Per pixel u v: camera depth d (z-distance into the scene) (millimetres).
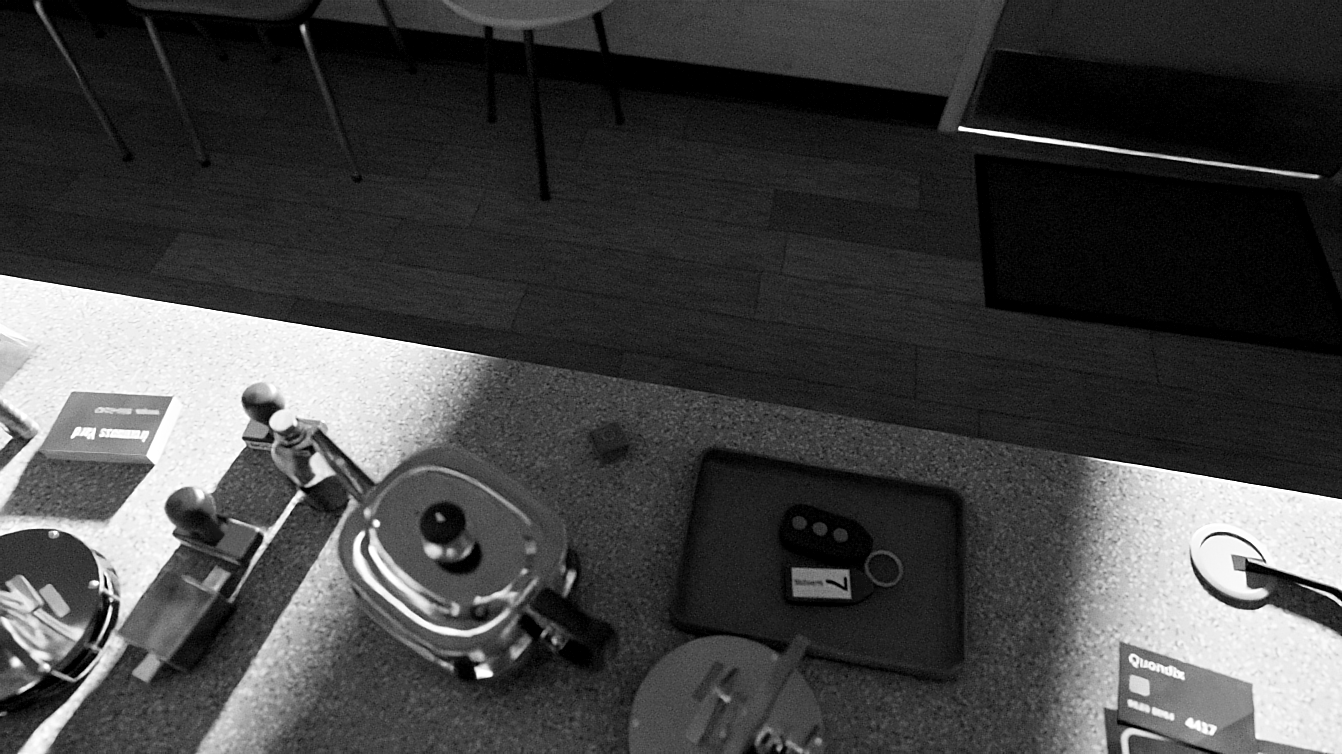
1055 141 2260
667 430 650
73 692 535
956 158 2215
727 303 1922
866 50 2137
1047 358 1841
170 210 2083
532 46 1812
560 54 2327
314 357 687
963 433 1729
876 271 1982
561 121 2286
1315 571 588
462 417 655
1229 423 1748
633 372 1810
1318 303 1932
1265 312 1916
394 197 2113
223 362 684
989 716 530
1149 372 1822
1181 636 560
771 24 2130
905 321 1896
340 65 2427
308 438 512
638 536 599
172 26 2508
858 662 539
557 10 1714
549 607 433
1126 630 562
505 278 1960
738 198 2118
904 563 585
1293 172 2181
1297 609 572
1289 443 1721
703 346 1851
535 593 467
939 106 2225
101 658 547
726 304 1920
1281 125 2079
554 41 2299
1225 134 2129
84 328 703
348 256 1997
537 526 495
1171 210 2104
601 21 1997
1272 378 1815
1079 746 520
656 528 603
